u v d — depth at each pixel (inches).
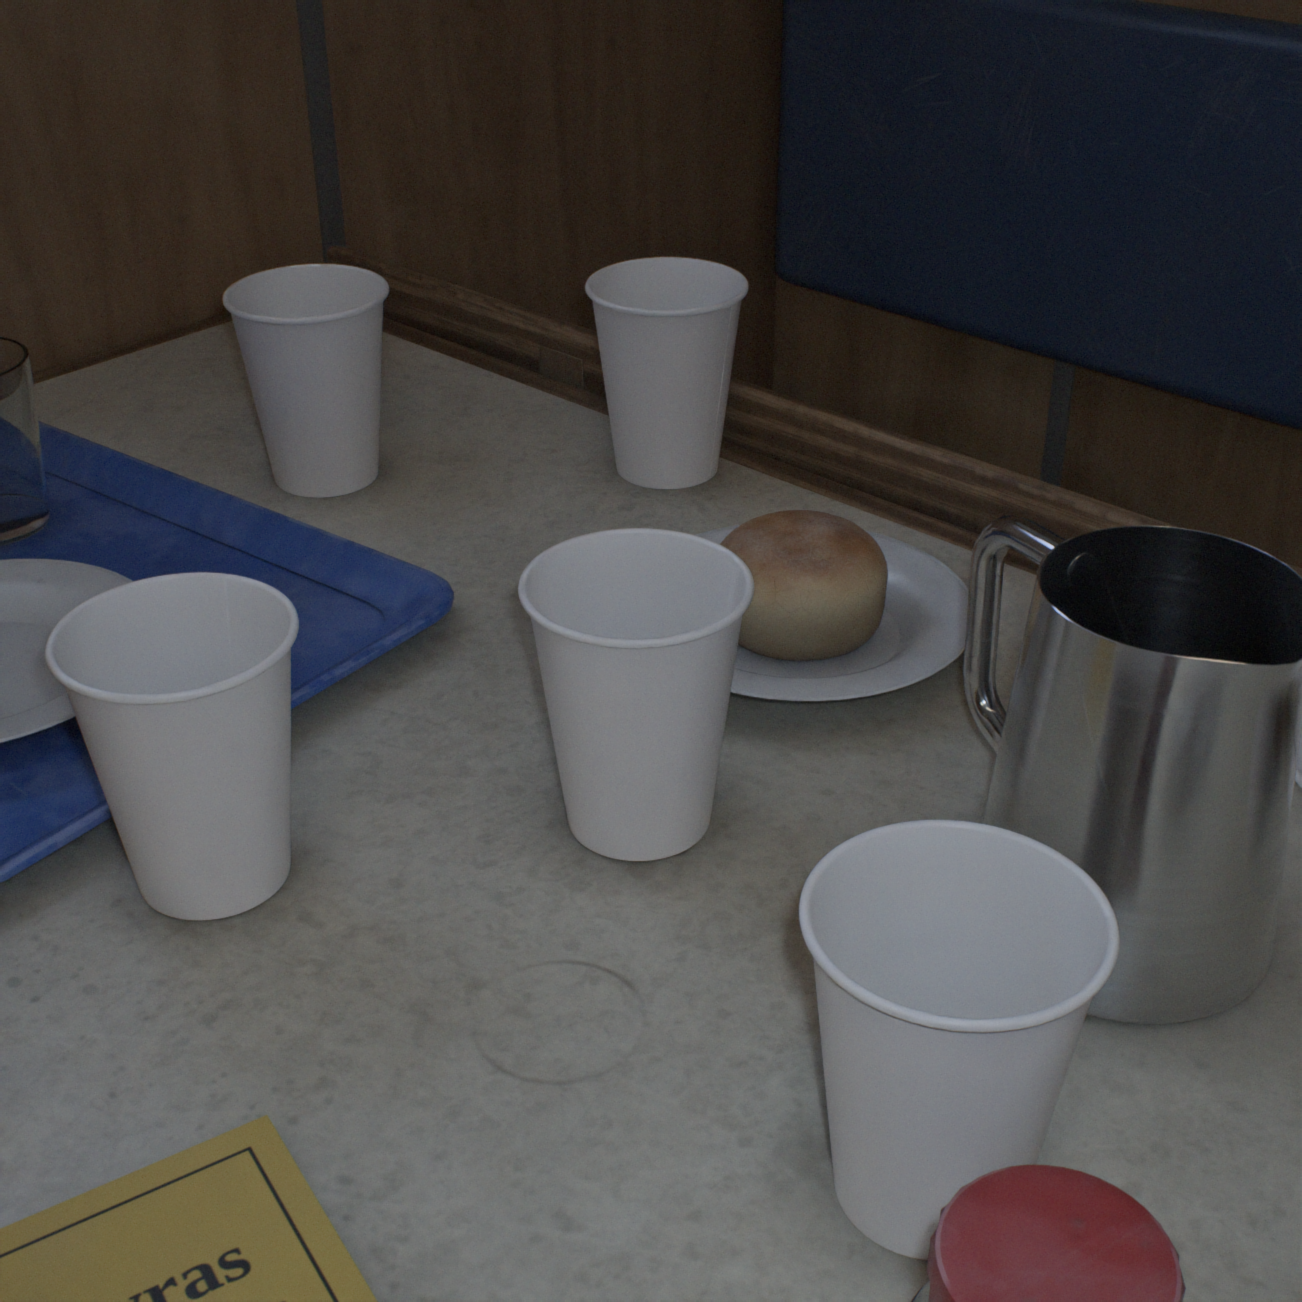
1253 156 50.54
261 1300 19.76
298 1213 20.83
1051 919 20.31
